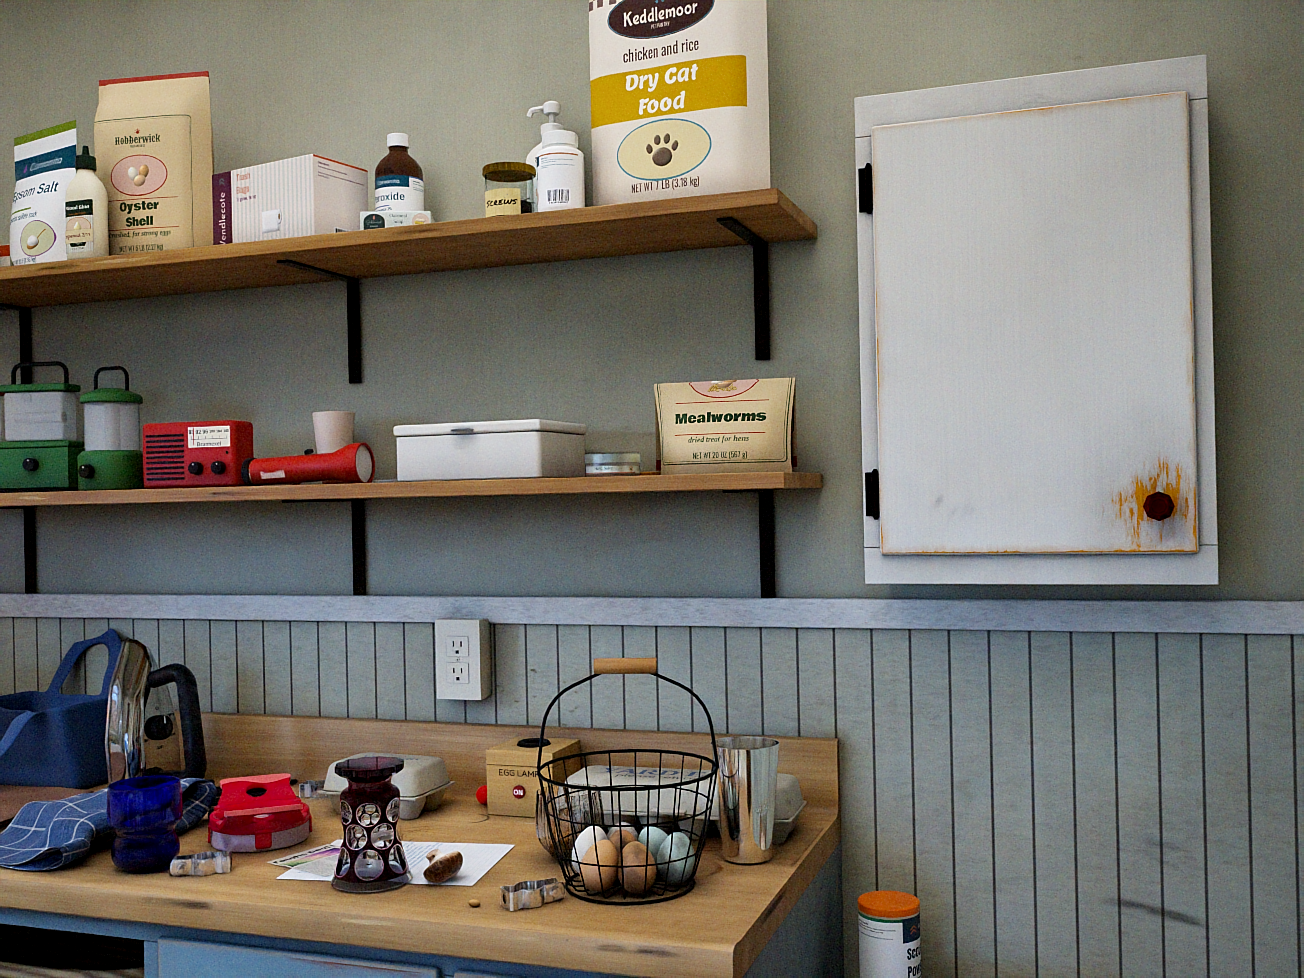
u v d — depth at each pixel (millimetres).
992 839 1669
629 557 1839
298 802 1695
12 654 2207
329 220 1810
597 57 1685
